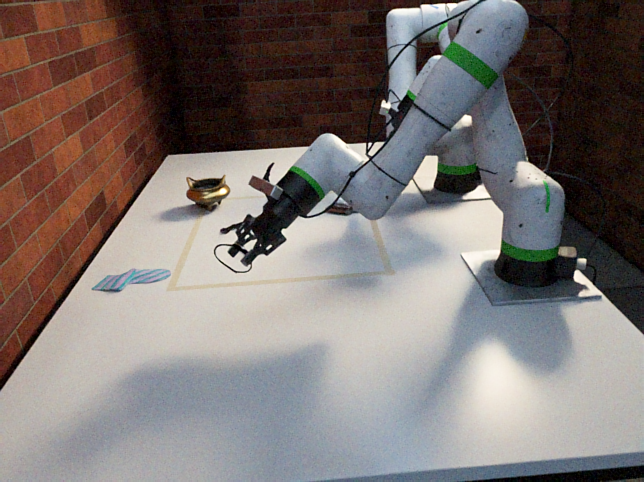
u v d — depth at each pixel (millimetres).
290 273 1450
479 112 1355
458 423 936
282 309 1291
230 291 1378
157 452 907
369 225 1710
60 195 1548
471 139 1836
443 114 1145
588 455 860
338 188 1240
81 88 1766
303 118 3509
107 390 1054
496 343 1134
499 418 942
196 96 3400
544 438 896
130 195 2213
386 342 1155
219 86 3386
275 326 1228
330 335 1187
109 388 1059
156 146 2703
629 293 2668
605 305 1243
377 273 1428
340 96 3471
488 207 1799
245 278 1436
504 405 969
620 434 896
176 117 3239
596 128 3196
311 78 3411
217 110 3445
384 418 954
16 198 1300
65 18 1674
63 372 1111
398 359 1101
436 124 1157
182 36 3250
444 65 1126
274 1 3212
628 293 2668
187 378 1077
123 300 1361
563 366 1058
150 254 1593
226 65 3338
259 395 1023
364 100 3493
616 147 3013
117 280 1431
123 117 2196
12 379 1097
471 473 857
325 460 876
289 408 988
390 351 1126
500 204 1339
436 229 1661
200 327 1237
